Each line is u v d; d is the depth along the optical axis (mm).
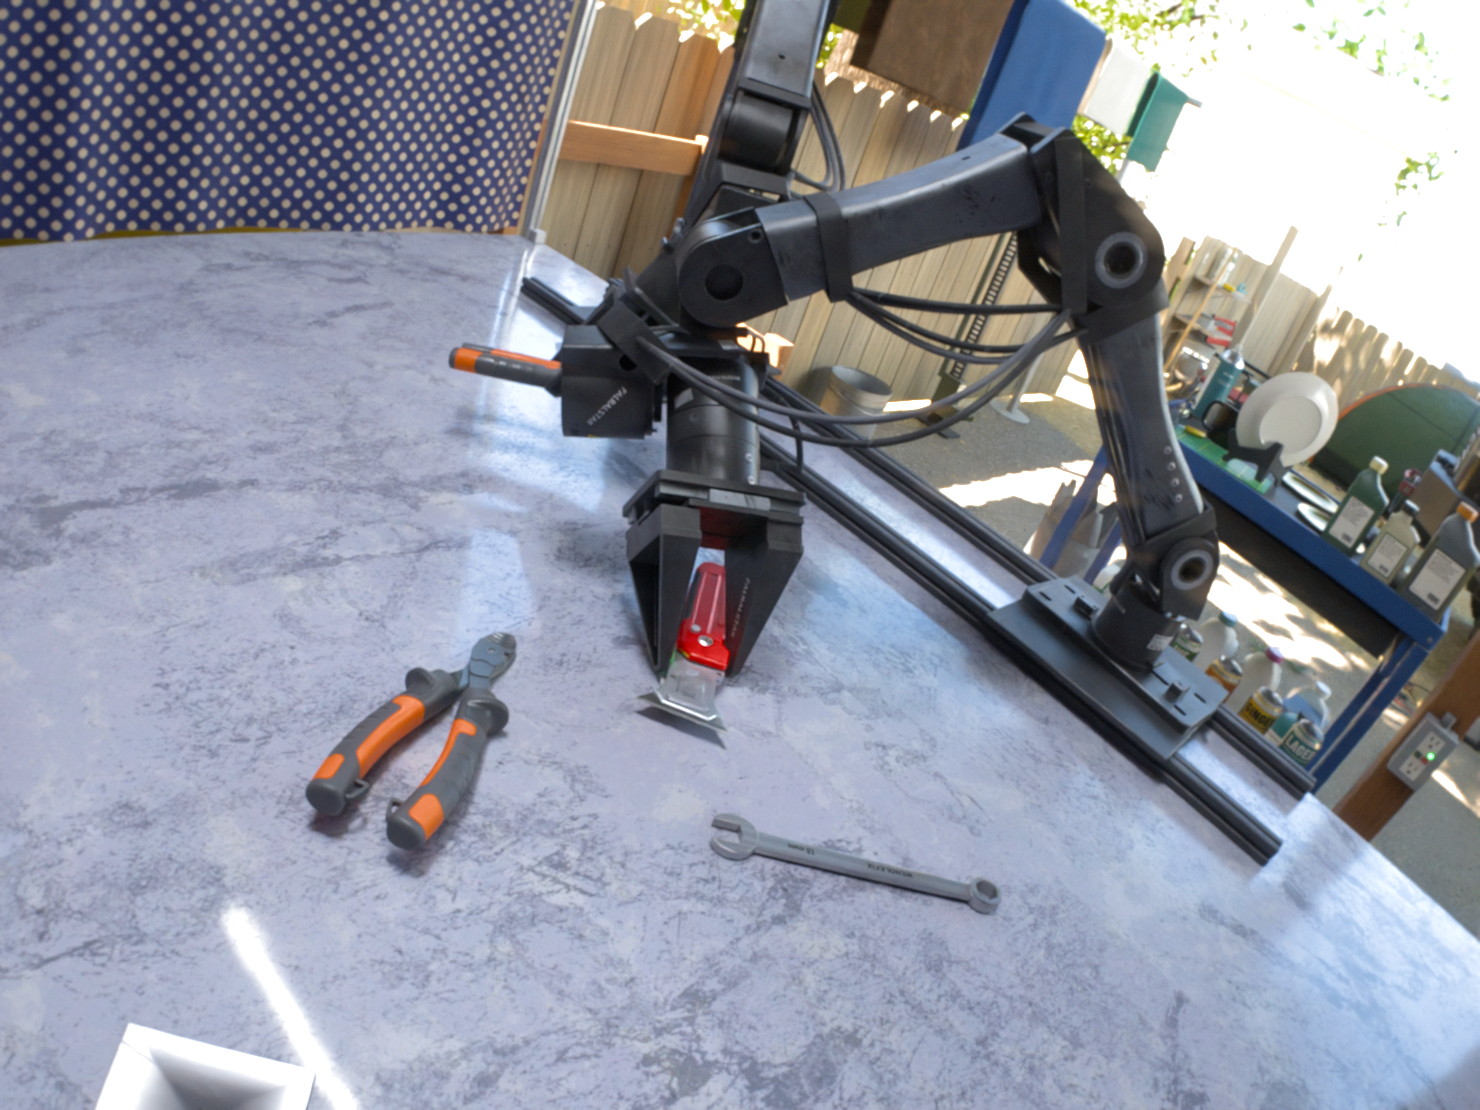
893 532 845
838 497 866
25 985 320
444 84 1122
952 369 3738
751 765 568
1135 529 665
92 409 652
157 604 515
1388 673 1576
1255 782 743
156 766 428
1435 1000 579
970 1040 450
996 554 912
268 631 529
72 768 409
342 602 570
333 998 369
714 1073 398
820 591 761
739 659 611
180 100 908
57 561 513
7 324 718
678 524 560
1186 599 700
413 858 440
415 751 494
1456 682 1340
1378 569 1552
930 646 747
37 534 525
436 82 1108
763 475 903
